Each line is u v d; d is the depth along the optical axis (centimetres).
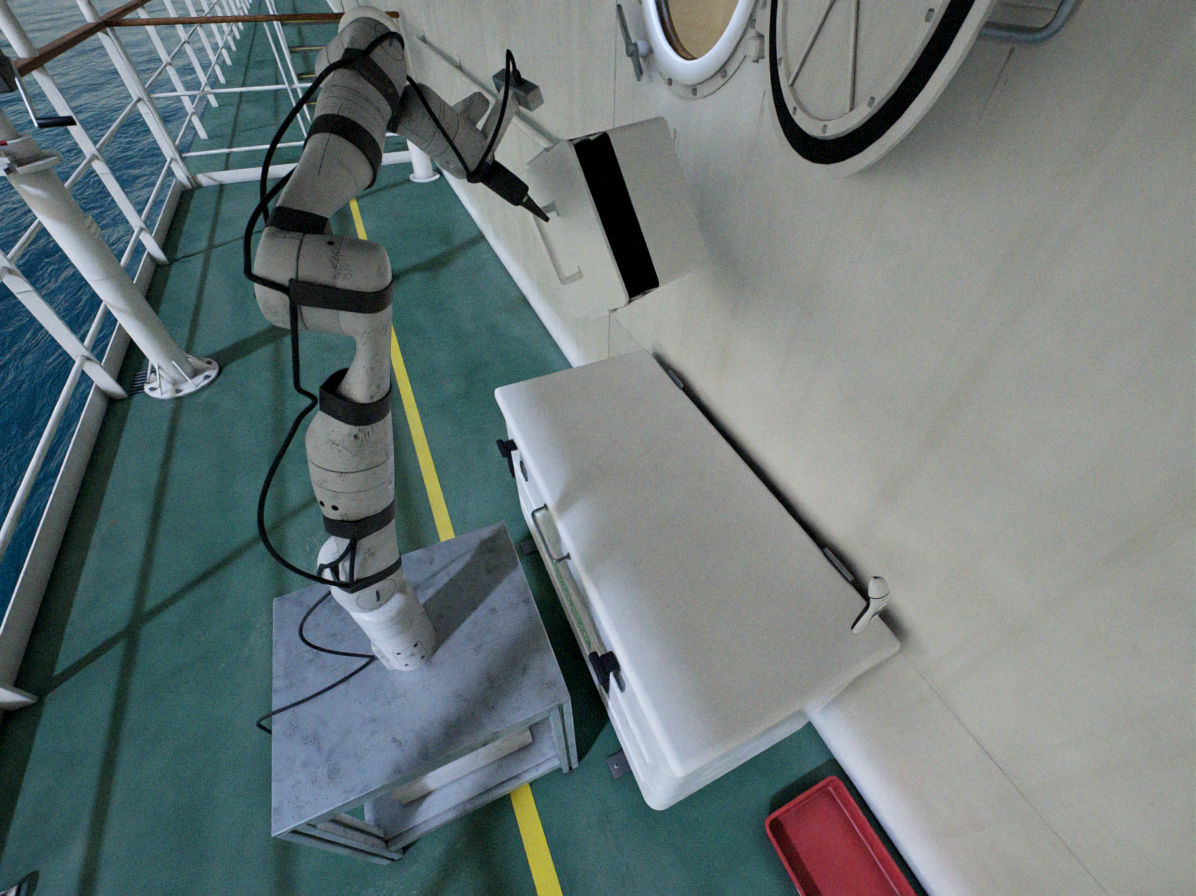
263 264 41.8
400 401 223.7
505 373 239.5
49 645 145.0
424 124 63.4
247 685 139.0
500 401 135.3
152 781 122.7
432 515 180.9
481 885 111.0
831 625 92.7
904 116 50.9
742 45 87.7
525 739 113.8
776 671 86.7
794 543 105.1
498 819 119.5
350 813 119.5
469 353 250.1
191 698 136.2
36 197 167.2
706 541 105.0
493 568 103.4
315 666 88.9
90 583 158.9
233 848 114.2
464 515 181.2
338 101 50.9
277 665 88.8
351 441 52.9
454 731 82.2
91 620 150.6
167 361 218.2
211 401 220.7
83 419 199.1
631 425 129.1
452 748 80.5
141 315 203.6
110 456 196.8
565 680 142.2
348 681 87.3
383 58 54.9
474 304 282.6
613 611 93.7
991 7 41.0
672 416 131.8
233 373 234.7
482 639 93.1
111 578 160.4
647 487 114.8
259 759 126.7
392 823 106.5
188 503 181.9
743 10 84.0
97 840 114.4
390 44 55.5
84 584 158.6
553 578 149.4
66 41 263.7
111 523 175.0
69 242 178.4
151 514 178.1
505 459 200.8
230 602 155.8
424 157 408.1
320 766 78.3
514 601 98.5
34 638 146.3
